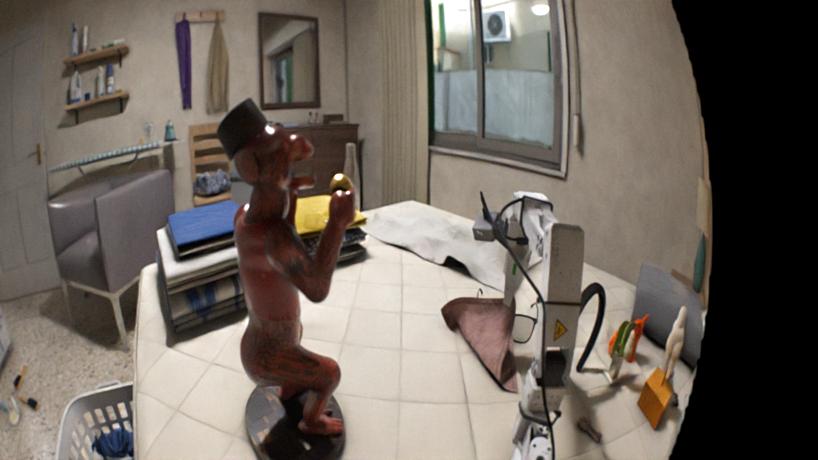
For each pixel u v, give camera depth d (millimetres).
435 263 846
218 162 2798
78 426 885
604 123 1116
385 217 1136
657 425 160
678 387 155
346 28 3223
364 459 345
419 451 344
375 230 1107
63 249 1435
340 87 3354
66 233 1440
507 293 452
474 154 2049
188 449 348
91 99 1879
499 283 703
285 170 286
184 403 423
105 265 1280
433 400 420
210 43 2515
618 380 307
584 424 283
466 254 880
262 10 2704
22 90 1469
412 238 949
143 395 428
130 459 838
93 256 1335
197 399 434
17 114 1482
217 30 2442
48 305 1700
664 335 280
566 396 346
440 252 906
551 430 222
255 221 300
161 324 615
